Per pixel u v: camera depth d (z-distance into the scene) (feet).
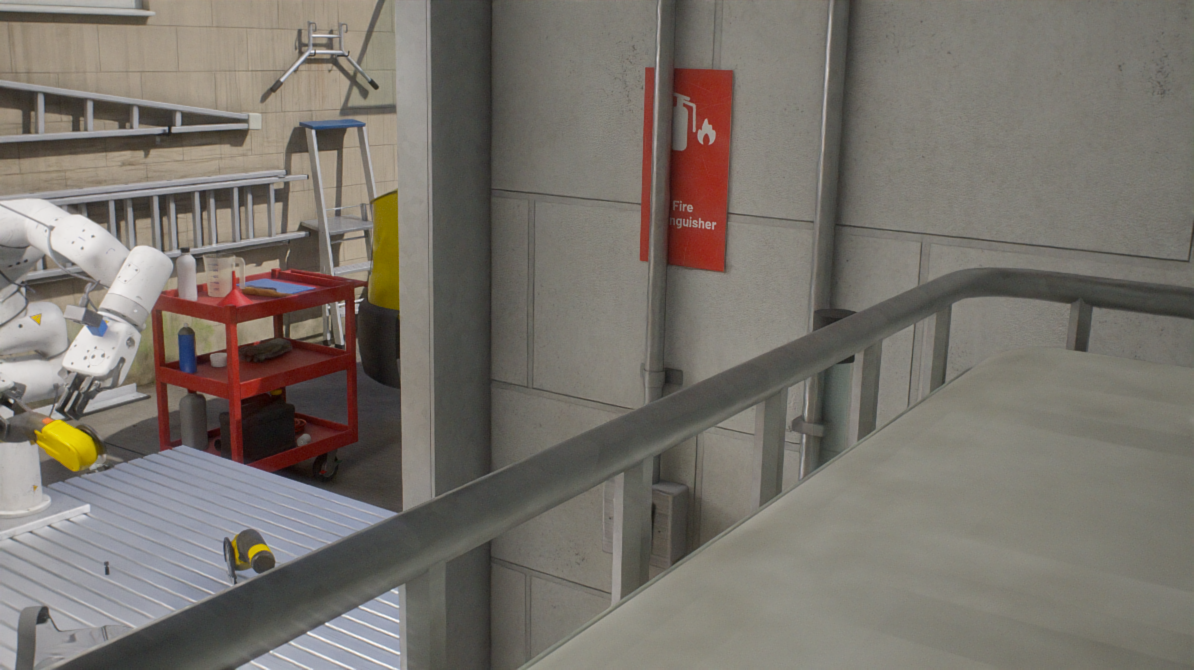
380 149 24.307
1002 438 2.067
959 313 3.619
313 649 6.450
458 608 4.718
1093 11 3.262
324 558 1.212
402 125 4.258
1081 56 3.299
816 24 3.704
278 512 8.315
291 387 20.435
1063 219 3.404
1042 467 1.925
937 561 1.559
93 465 6.351
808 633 1.359
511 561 4.802
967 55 3.469
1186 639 1.361
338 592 1.200
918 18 3.528
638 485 1.697
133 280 6.622
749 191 3.932
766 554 1.572
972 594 1.465
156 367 15.027
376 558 1.248
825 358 2.177
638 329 4.267
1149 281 3.306
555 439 4.565
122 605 6.931
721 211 3.990
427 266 4.312
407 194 4.303
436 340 4.373
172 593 7.088
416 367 4.431
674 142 4.041
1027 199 3.449
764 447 2.077
